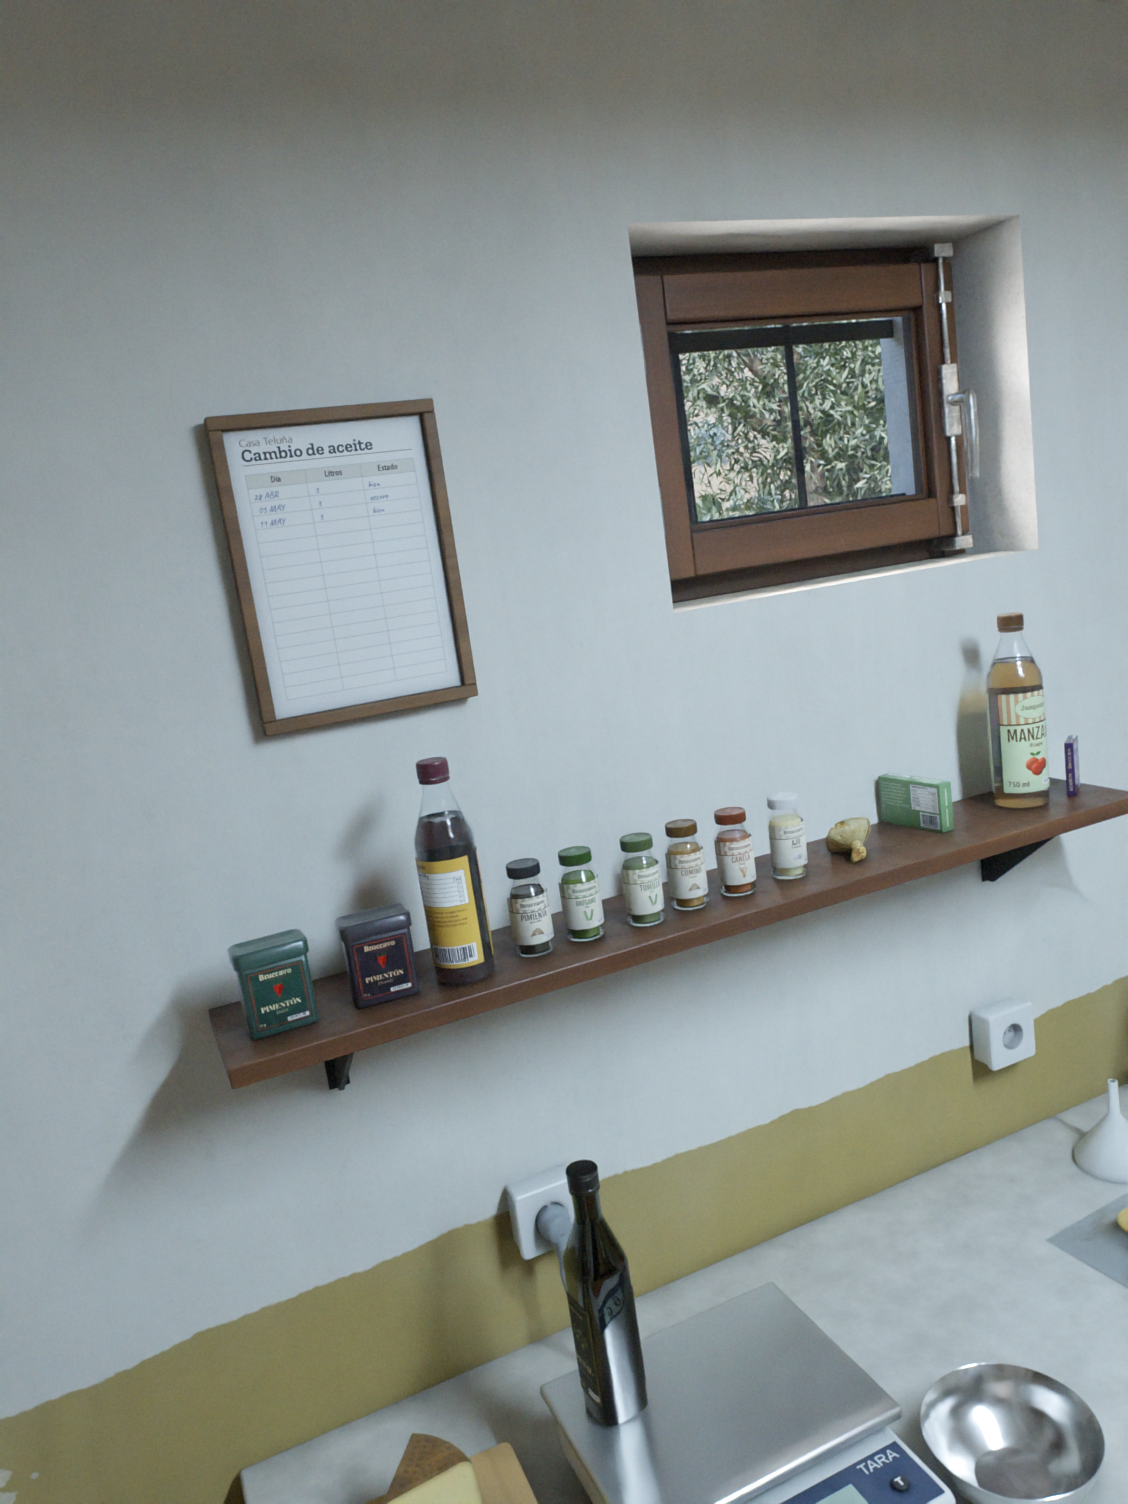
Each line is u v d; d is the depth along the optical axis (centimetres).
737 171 133.0
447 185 119.5
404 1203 131.5
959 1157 165.7
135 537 111.1
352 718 119.7
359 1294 130.5
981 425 164.1
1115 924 175.3
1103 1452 105.4
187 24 107.5
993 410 161.5
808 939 151.0
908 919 157.8
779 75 133.9
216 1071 120.7
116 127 106.1
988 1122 169.3
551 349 126.3
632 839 124.2
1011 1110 171.0
